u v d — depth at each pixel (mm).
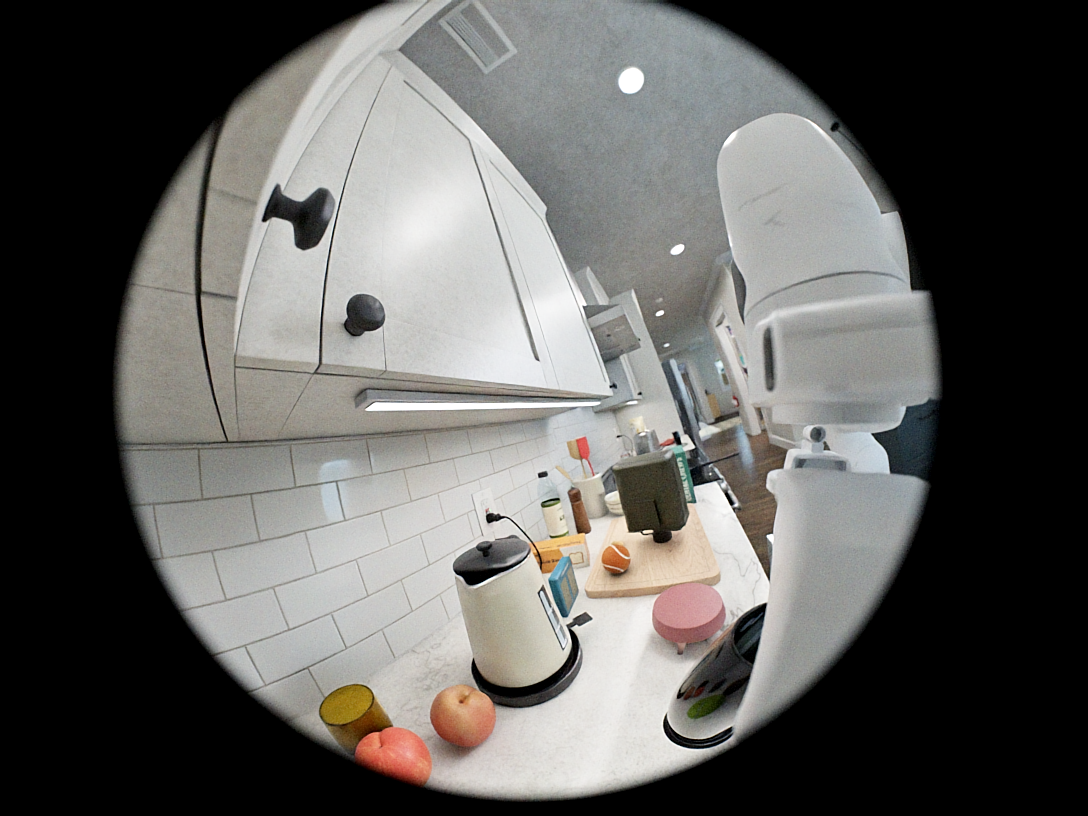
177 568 112
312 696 157
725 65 593
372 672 252
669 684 173
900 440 526
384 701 194
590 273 1976
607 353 1564
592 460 1499
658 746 97
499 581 264
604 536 712
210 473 201
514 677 215
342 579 307
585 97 922
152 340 53
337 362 165
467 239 425
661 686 175
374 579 351
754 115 884
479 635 244
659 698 158
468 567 289
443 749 125
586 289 1909
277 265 133
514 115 993
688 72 702
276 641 173
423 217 328
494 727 162
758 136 66
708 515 586
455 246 381
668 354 8698
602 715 158
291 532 275
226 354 96
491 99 874
